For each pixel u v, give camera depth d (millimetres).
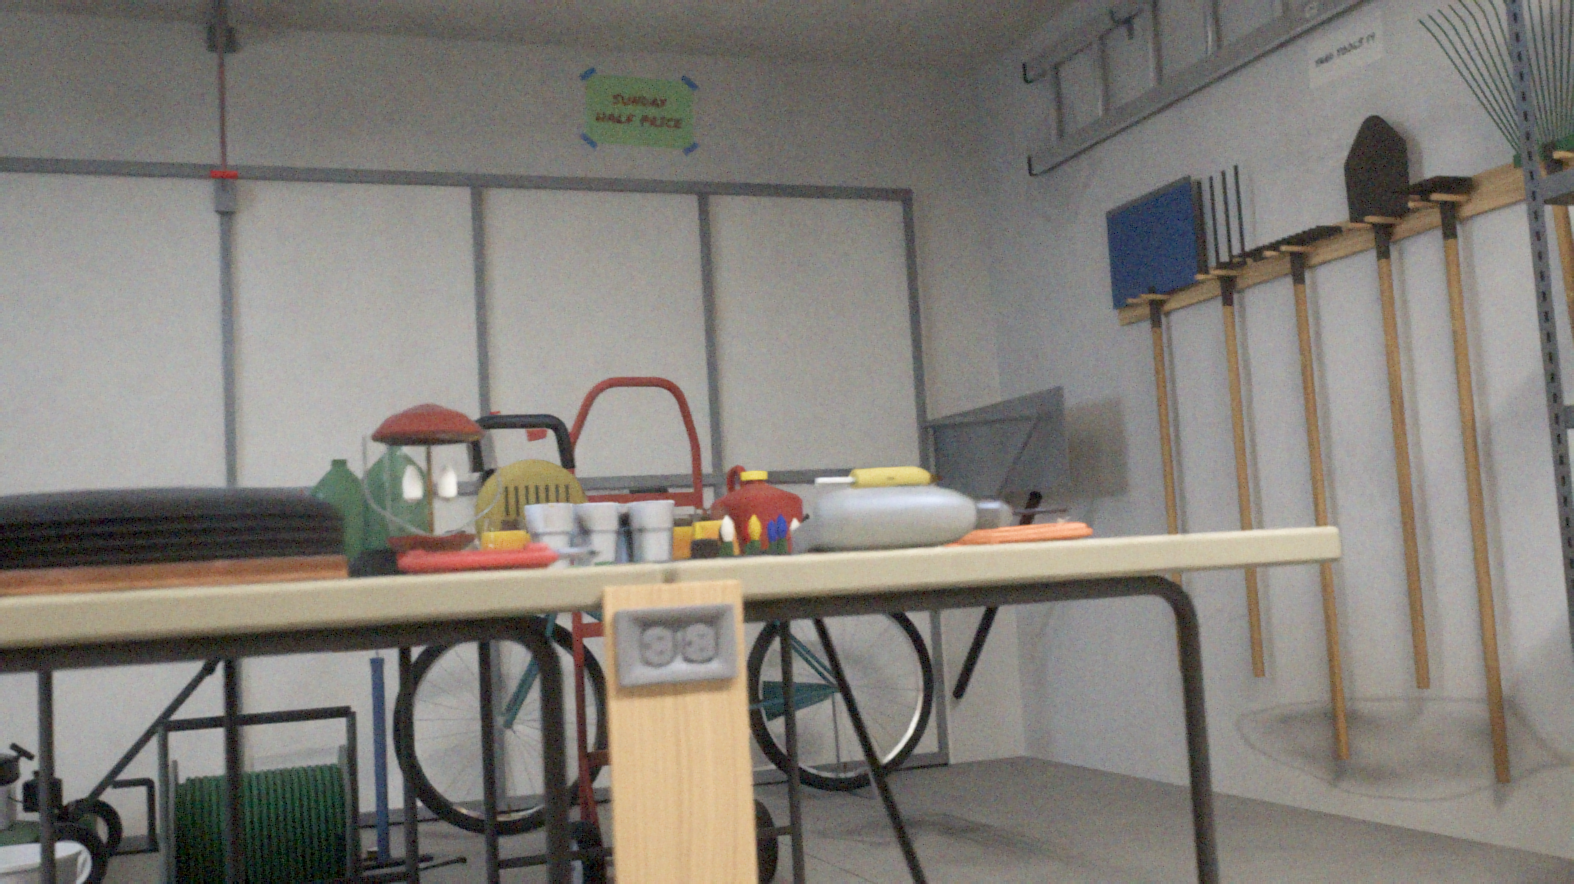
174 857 3003
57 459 4606
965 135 5824
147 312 4736
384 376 4962
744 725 1401
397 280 5008
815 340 5495
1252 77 4302
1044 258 5419
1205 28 4415
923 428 5573
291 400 4856
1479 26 3521
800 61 5612
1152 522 4824
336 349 4919
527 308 5147
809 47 5468
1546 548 3378
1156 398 4786
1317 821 3960
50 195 4675
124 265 4727
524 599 1357
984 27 5366
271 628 1284
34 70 4722
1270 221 4244
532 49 5275
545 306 5169
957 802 4626
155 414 4714
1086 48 5123
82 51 4775
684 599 1394
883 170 5690
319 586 1299
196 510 1361
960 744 5557
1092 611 5173
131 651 1415
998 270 5744
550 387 5146
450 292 5064
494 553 1408
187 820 3065
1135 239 4772
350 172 4960
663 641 1376
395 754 4417
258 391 4824
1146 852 3684
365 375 4942
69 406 4633
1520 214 3423
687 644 1387
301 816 3136
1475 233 3548
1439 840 3619
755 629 5305
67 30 4767
